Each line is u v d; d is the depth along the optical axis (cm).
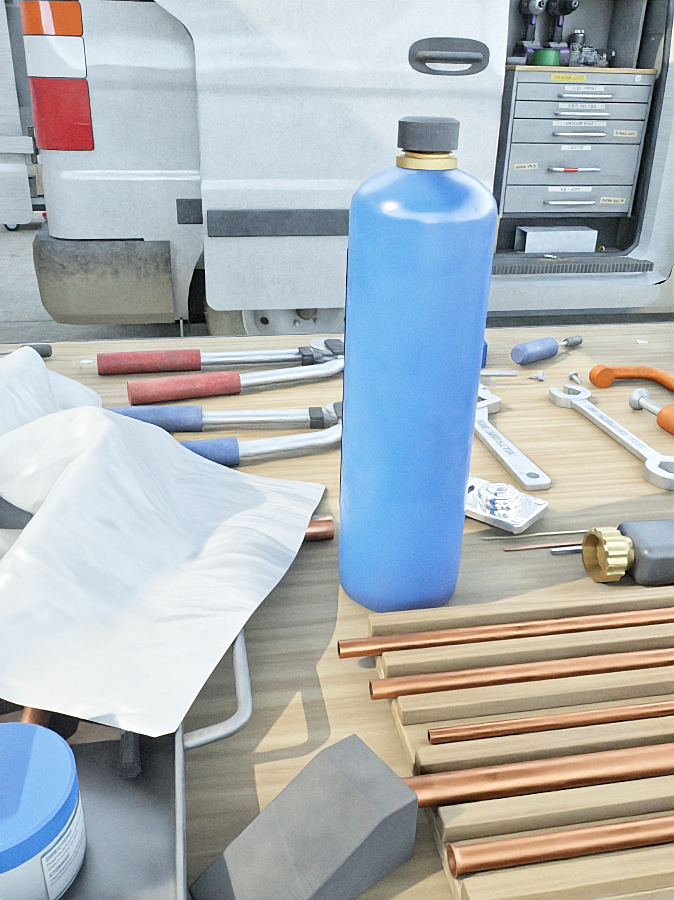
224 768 36.3
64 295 236.8
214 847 32.6
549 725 37.3
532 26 275.5
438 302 38.1
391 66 208.6
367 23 204.2
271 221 218.7
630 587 49.8
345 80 207.9
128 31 212.1
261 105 207.2
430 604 46.2
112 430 47.2
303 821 30.6
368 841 29.5
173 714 35.3
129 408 68.1
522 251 283.3
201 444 62.1
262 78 204.2
